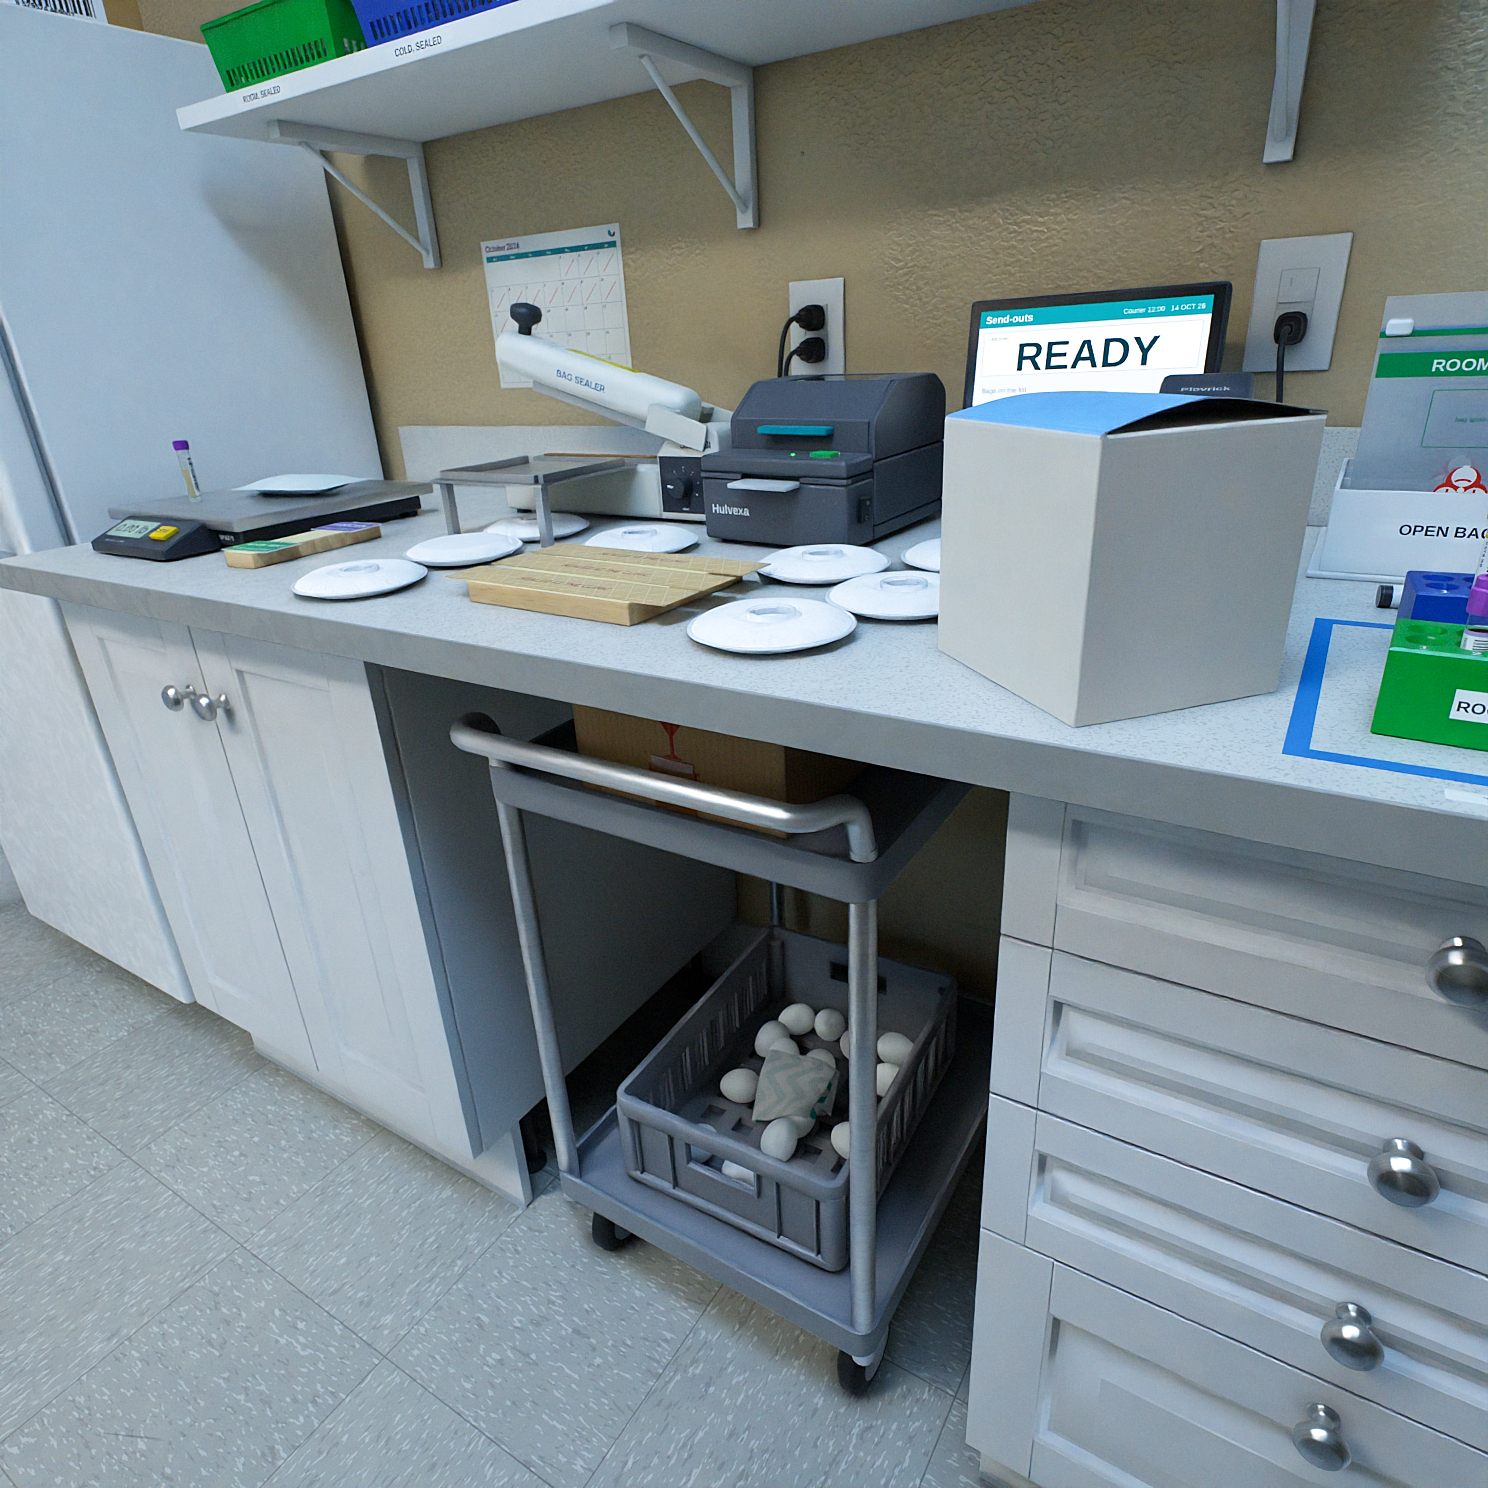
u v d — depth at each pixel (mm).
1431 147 863
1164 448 492
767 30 1022
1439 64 841
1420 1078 540
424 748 1037
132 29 1311
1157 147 972
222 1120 1516
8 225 1231
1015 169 1049
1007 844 630
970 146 1064
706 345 1333
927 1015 1338
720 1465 1015
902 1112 1168
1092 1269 723
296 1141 1467
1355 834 456
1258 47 902
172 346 1422
